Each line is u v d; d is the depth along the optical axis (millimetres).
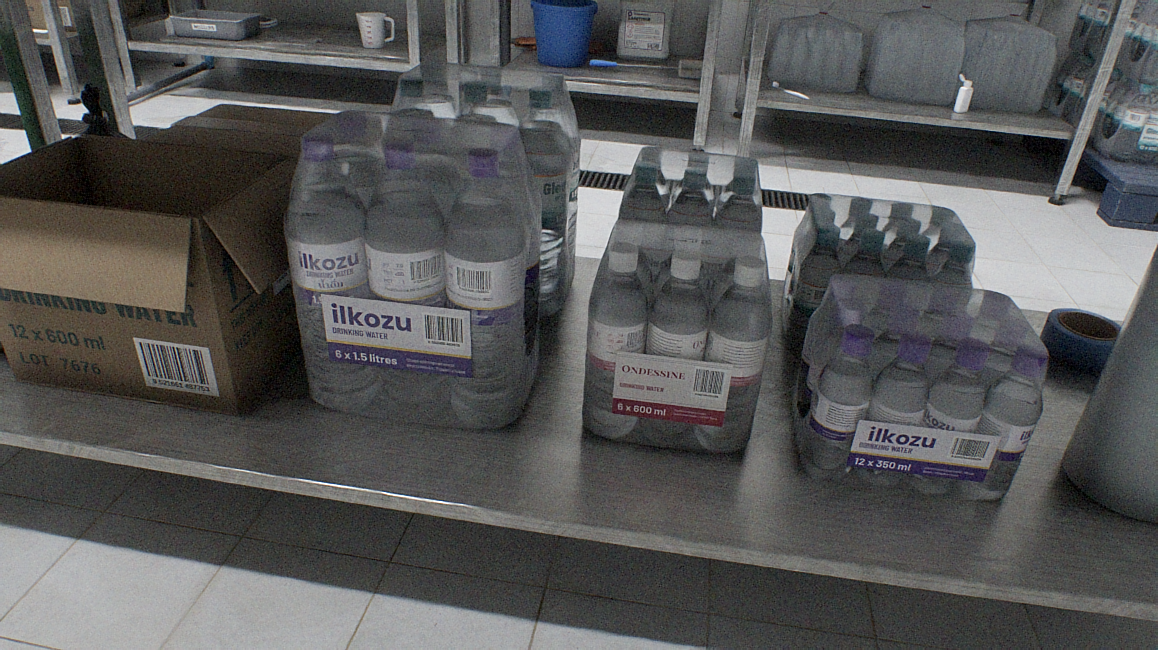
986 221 2191
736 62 2947
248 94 2899
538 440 896
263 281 825
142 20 2963
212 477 834
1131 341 794
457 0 2426
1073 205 2357
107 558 981
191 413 900
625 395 860
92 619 901
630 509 807
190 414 898
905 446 813
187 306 832
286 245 877
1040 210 2299
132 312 848
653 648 917
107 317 857
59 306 860
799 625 957
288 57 2645
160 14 3061
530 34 3010
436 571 999
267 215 864
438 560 1015
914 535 796
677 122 2877
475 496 811
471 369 851
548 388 986
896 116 2313
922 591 1013
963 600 1003
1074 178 2510
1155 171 2266
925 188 2404
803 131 2874
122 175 992
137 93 2719
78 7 1224
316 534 1041
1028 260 1971
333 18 3091
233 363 873
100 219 783
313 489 819
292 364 999
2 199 794
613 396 863
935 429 798
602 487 834
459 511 802
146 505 1065
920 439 806
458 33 2477
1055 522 823
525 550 1039
